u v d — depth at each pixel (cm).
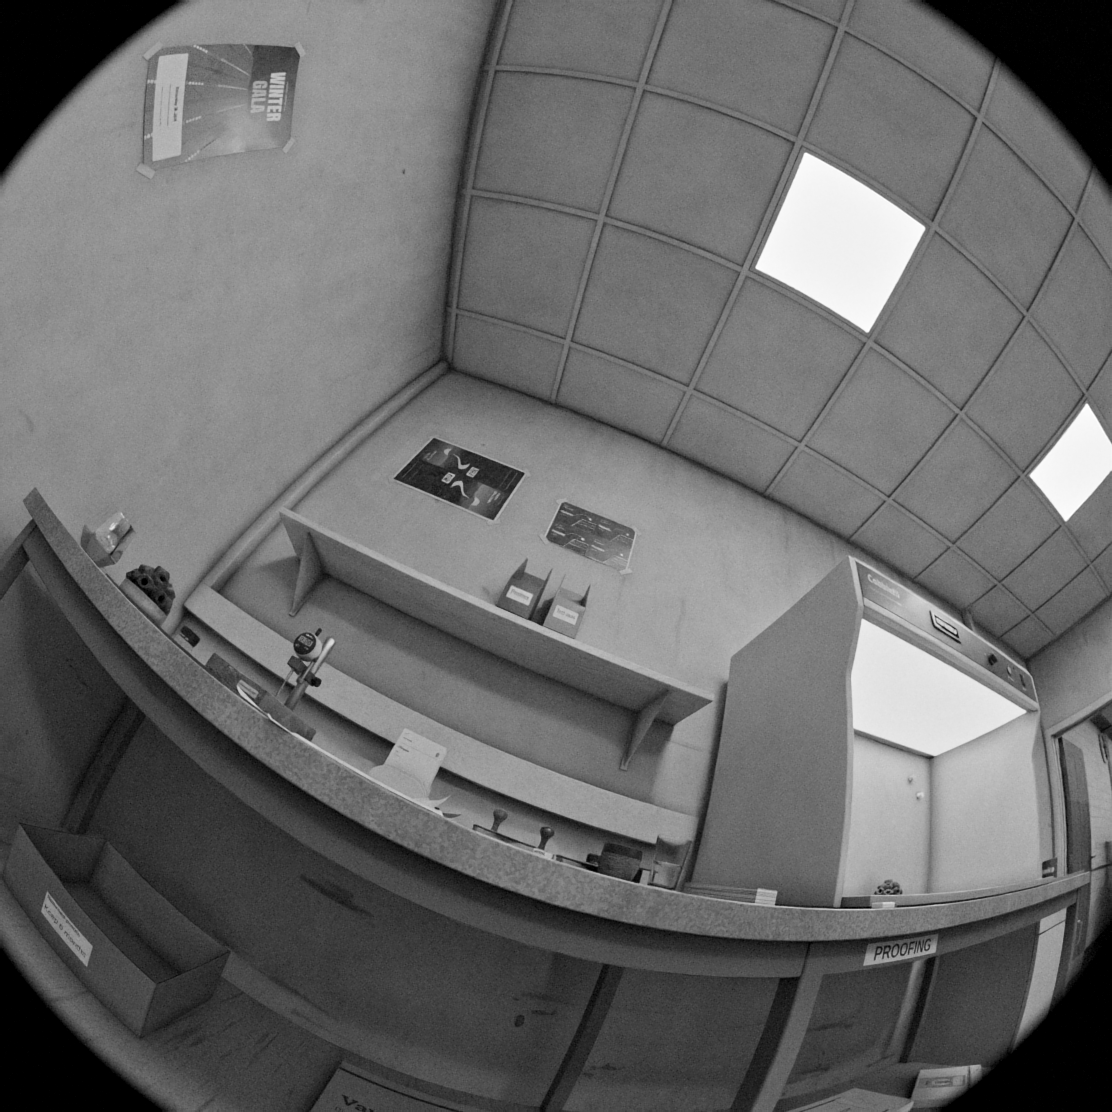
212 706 30.1
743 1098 15.7
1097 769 129.0
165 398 67.0
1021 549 140.1
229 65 23.8
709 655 131.9
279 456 119.5
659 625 135.1
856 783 101.2
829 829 51.9
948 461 137.6
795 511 197.4
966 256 75.2
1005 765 72.9
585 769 102.2
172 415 71.2
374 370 150.6
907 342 114.3
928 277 91.3
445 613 108.6
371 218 100.1
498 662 115.9
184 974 25.2
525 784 92.5
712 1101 40.3
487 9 57.9
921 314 103.2
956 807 85.5
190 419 77.6
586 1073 48.7
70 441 44.7
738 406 169.2
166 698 31.1
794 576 165.4
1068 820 88.3
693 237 123.0
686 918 27.9
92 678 62.6
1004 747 76.7
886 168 69.9
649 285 144.0
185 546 91.0
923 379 119.9
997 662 74.6
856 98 54.2
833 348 132.2
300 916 62.6
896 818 94.0
